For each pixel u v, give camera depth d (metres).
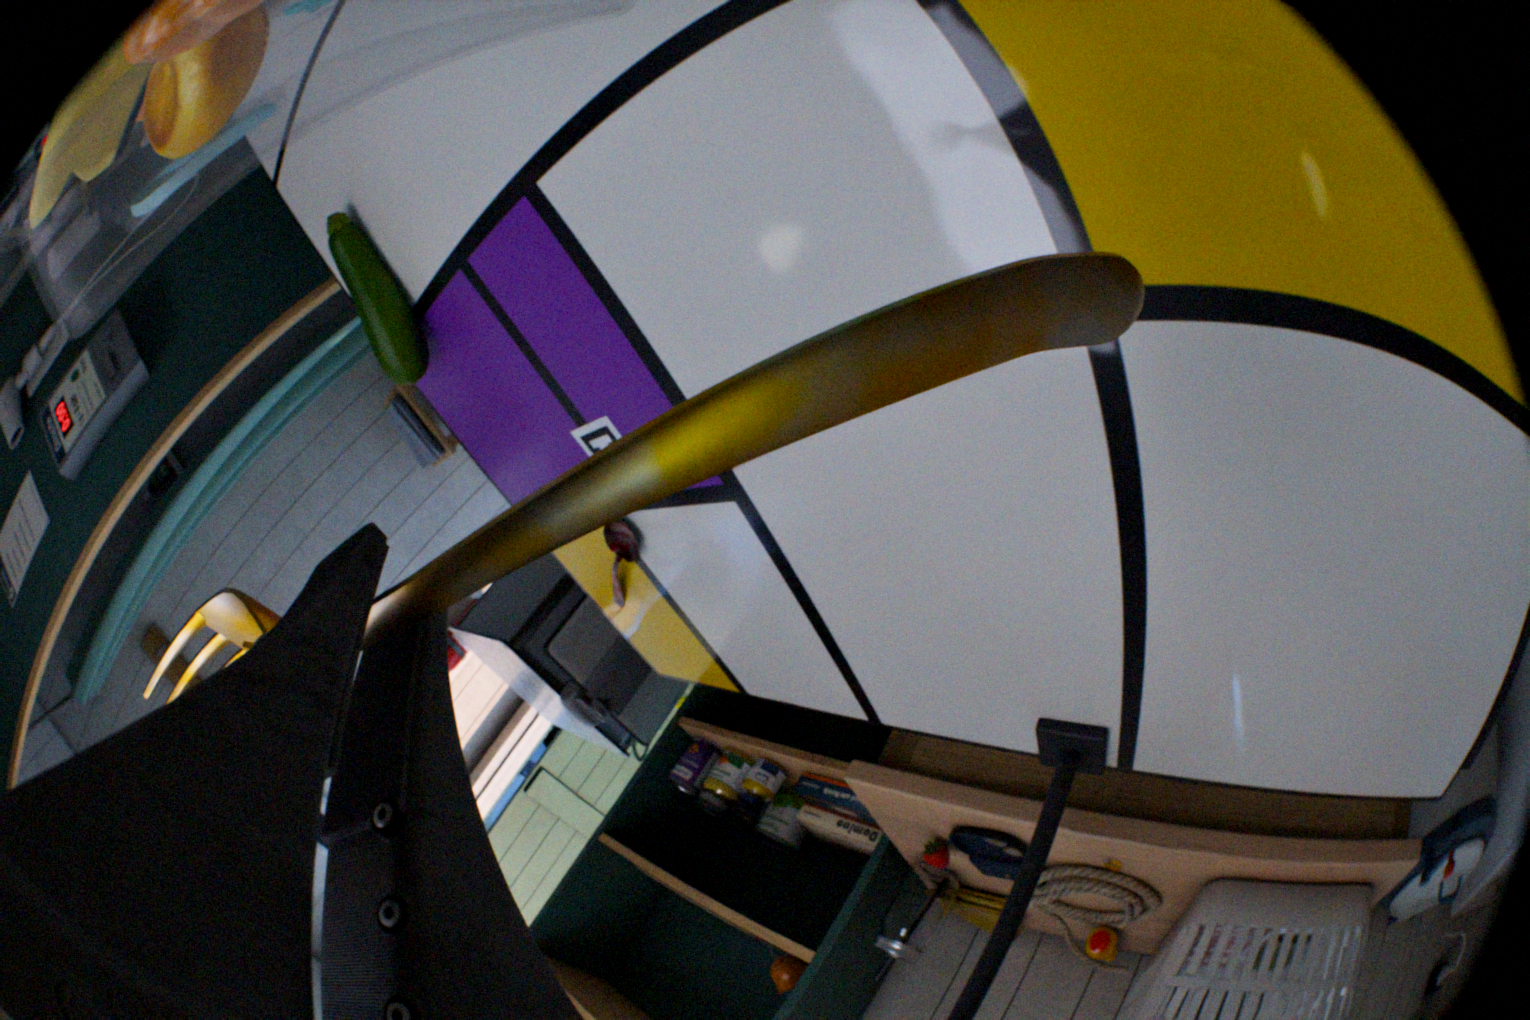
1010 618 0.334
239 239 0.583
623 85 0.175
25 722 0.298
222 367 0.648
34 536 0.324
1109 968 0.514
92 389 0.360
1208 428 0.163
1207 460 0.174
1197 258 0.114
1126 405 0.187
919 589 0.366
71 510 0.416
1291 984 0.168
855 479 0.323
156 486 1.056
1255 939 0.241
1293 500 0.146
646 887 1.176
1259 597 0.193
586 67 0.169
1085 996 0.602
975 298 0.054
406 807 0.050
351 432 1.636
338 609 0.052
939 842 0.602
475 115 0.212
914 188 0.169
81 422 0.357
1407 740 0.115
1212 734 0.279
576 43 0.155
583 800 2.292
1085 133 0.105
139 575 0.901
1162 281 0.133
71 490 0.408
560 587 1.208
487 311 0.369
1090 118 0.098
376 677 0.065
